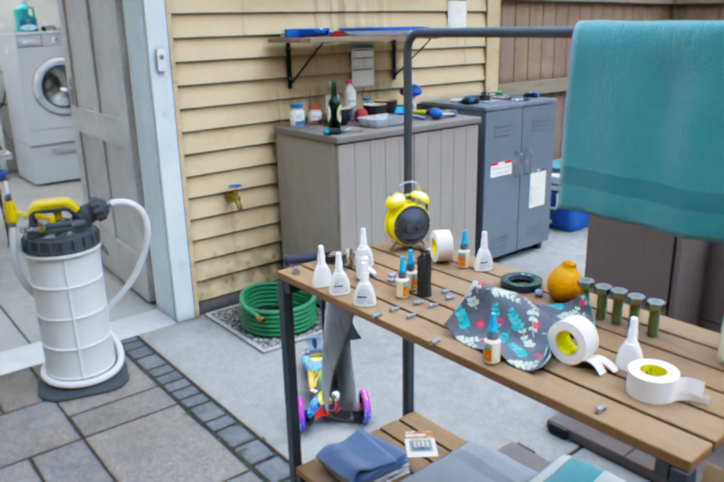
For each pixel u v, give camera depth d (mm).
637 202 1217
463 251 1514
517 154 3801
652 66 1146
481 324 1184
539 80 4606
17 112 6222
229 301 3429
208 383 2683
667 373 985
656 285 2055
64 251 2461
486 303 1182
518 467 1564
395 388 2619
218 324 3218
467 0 4009
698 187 1126
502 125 3663
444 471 1560
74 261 2494
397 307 1311
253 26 3174
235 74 3171
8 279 3858
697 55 1083
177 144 3052
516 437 2288
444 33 1507
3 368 2814
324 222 3178
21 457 2225
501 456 1606
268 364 2826
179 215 3134
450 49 4016
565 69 4820
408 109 1653
